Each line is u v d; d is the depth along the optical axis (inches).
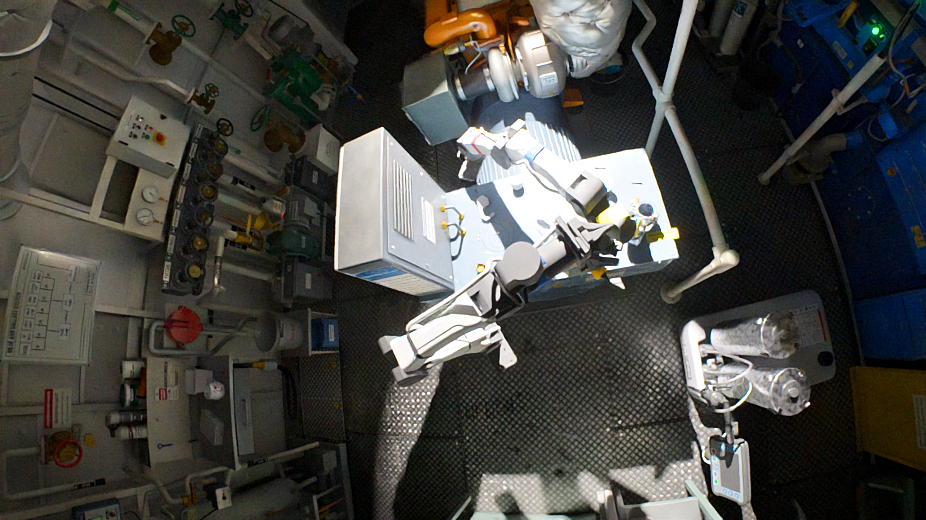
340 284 90.85
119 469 42.15
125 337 50.14
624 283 57.92
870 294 37.61
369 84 106.17
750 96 52.44
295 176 83.81
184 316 56.22
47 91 33.54
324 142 95.68
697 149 61.27
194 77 70.83
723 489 37.49
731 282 54.42
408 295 81.56
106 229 48.84
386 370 79.87
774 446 44.40
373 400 79.67
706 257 57.35
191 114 70.95
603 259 28.29
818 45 34.04
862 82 22.98
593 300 60.32
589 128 66.12
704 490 48.23
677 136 38.90
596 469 57.65
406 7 111.28
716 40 60.93
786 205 51.33
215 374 55.98
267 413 85.19
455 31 40.65
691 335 50.18
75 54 33.75
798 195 50.32
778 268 50.56
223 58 80.66
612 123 70.15
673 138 63.85
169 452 47.78
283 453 69.04
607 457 57.41
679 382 55.20
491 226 39.99
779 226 51.54
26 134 31.39
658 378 57.00
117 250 51.20
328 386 85.98
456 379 72.73
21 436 26.70
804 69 41.21
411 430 74.25
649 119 66.76
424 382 75.46
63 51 31.75
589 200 23.63
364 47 114.23
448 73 46.82
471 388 71.03
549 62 40.04
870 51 22.28
